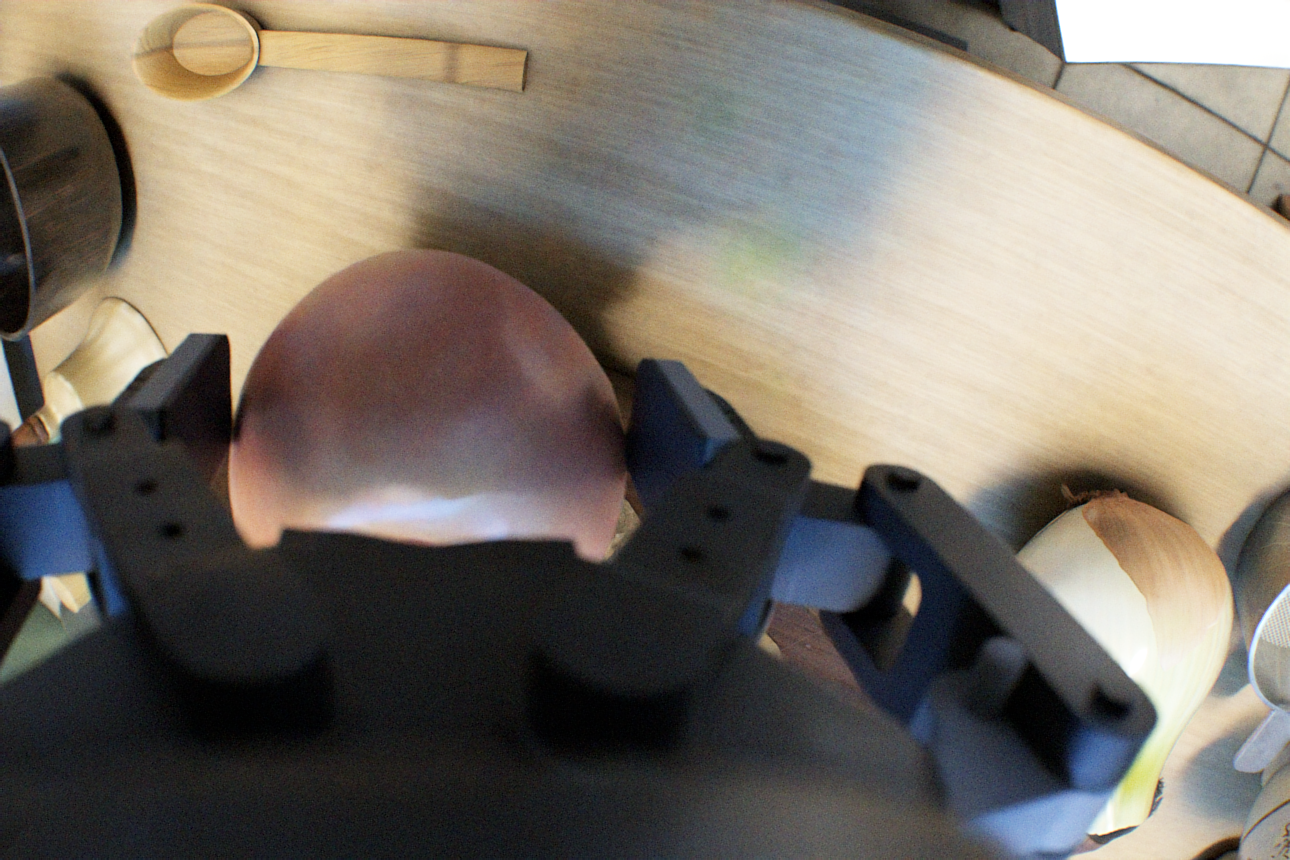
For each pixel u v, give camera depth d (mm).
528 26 213
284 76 252
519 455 122
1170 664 160
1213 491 202
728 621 63
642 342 256
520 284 146
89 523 69
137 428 87
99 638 55
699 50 200
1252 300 171
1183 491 206
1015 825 64
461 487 117
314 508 117
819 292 225
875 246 211
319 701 51
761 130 206
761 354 242
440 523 119
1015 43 832
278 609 52
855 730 62
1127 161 170
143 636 54
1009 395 217
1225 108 747
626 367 263
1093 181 177
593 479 135
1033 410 216
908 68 182
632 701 52
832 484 117
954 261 204
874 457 245
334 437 115
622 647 56
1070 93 835
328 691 52
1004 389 217
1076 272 191
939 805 56
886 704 98
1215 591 164
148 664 54
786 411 249
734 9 191
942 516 100
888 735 62
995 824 63
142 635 54
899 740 62
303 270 296
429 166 251
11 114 238
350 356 119
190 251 318
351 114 251
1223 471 197
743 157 212
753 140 209
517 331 129
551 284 257
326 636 51
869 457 246
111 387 346
